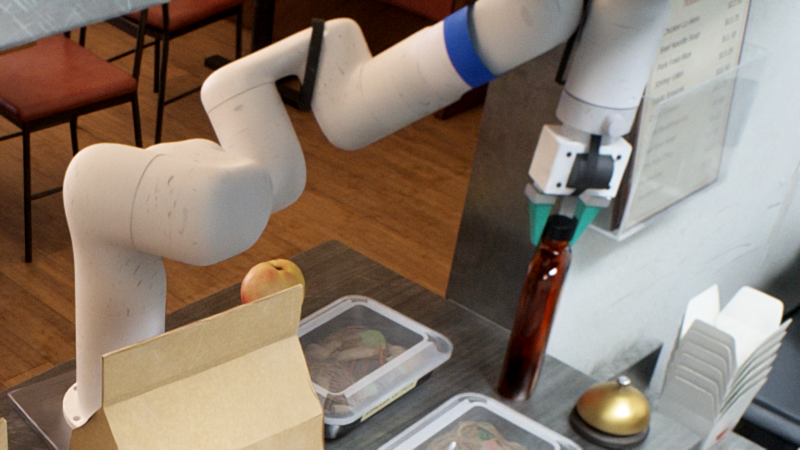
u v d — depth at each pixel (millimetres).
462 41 1233
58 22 446
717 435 1649
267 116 1407
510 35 1206
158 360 985
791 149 1823
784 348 1964
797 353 1953
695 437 1395
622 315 1717
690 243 1748
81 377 1334
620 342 1762
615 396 1366
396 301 1602
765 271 2021
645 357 1761
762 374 1592
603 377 1714
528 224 1467
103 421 994
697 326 1558
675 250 1725
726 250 1856
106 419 985
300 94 1474
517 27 1199
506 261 1514
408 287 1629
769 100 1678
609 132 1230
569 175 1284
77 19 451
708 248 1803
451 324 1563
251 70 1399
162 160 1178
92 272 1233
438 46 1268
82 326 1288
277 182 1419
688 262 1779
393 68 1349
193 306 1584
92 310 1263
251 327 1027
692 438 1394
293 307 1043
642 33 1187
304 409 1065
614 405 1362
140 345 964
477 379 1473
